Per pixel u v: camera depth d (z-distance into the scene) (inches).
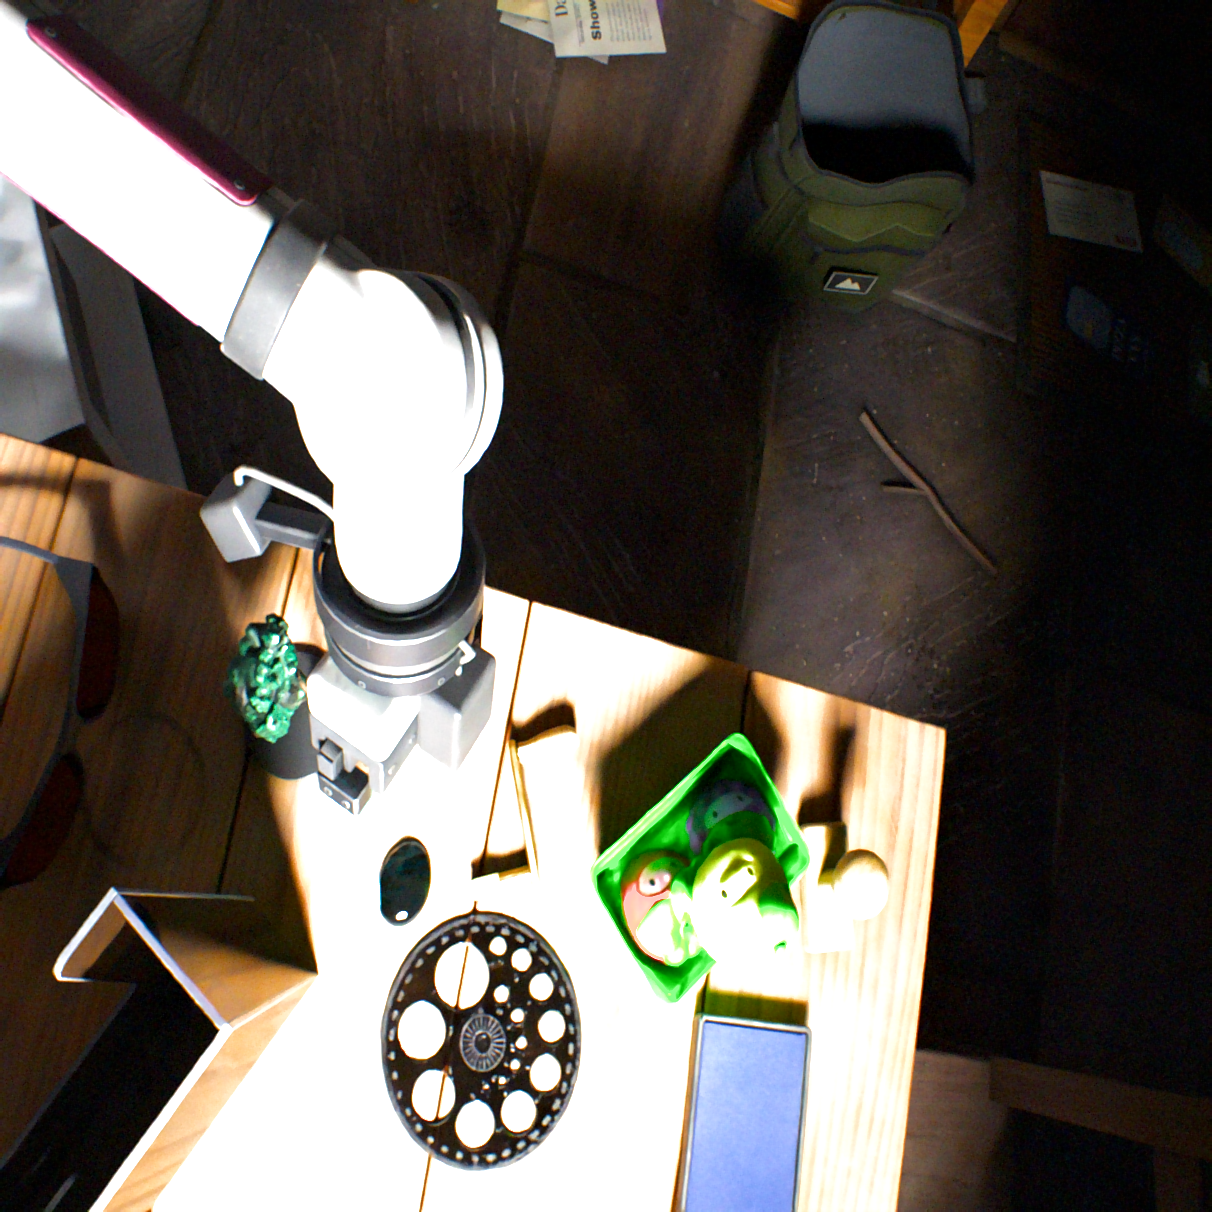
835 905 22.48
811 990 22.62
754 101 64.01
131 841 20.35
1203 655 62.24
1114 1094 28.84
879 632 57.62
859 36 49.13
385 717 15.04
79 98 10.63
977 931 54.96
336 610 14.34
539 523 54.82
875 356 61.63
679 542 56.23
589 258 58.93
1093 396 64.40
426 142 58.48
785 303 61.12
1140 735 59.96
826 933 22.30
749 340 60.10
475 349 12.76
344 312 11.75
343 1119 20.05
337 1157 19.87
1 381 24.26
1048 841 57.16
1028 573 60.60
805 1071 21.72
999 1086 34.18
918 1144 33.81
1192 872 58.73
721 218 57.80
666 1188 21.05
